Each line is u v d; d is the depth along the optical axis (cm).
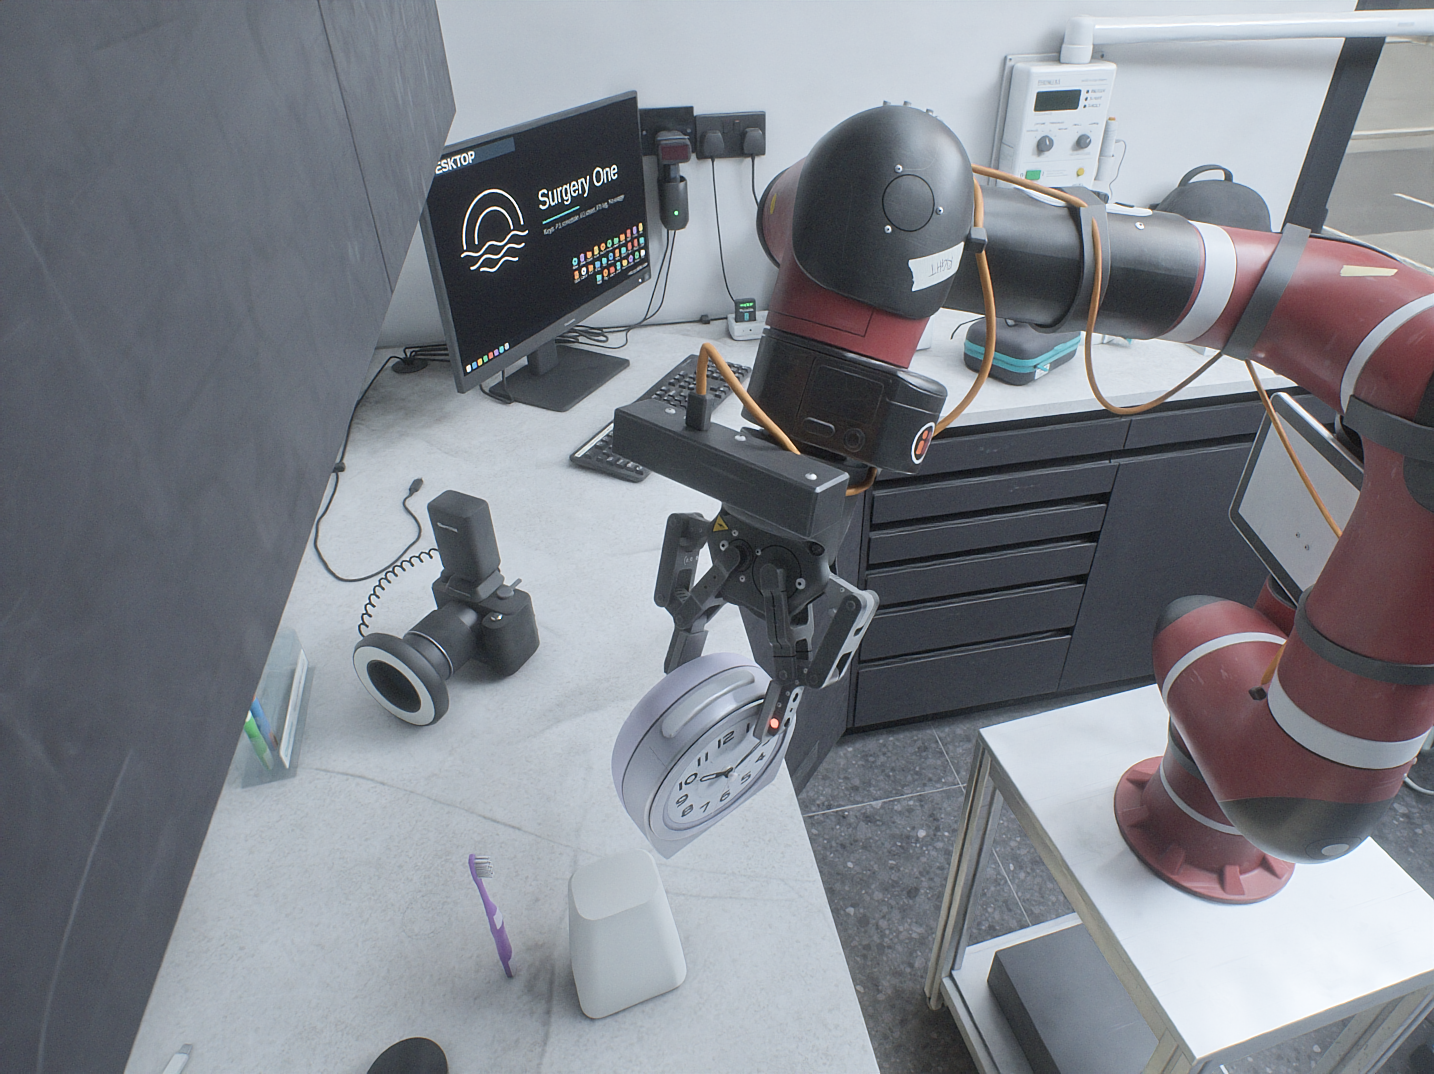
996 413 162.4
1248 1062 156.0
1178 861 103.9
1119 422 172.5
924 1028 161.3
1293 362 63.0
